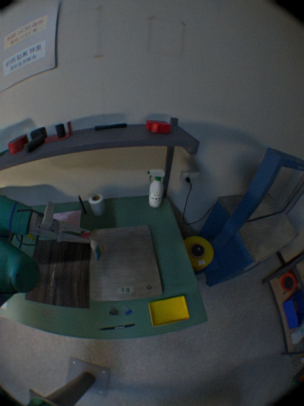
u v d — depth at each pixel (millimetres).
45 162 656
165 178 763
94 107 520
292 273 825
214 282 1017
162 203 835
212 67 409
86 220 725
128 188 902
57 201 875
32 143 351
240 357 532
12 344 432
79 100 478
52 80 367
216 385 339
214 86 488
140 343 801
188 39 304
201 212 1224
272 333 600
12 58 175
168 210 797
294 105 469
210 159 823
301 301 605
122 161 756
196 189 1001
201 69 424
